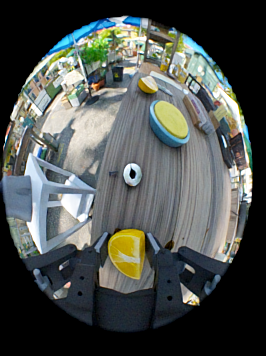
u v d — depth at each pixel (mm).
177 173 103
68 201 592
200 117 103
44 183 162
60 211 848
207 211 91
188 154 111
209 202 95
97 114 1157
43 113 1342
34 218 118
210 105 534
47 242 163
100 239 64
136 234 57
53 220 801
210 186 101
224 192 98
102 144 1044
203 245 75
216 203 93
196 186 100
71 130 1102
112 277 71
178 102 142
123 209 94
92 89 1369
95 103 1225
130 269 53
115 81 1435
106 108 1185
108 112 1163
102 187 98
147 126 116
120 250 61
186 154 110
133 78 155
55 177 940
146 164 104
